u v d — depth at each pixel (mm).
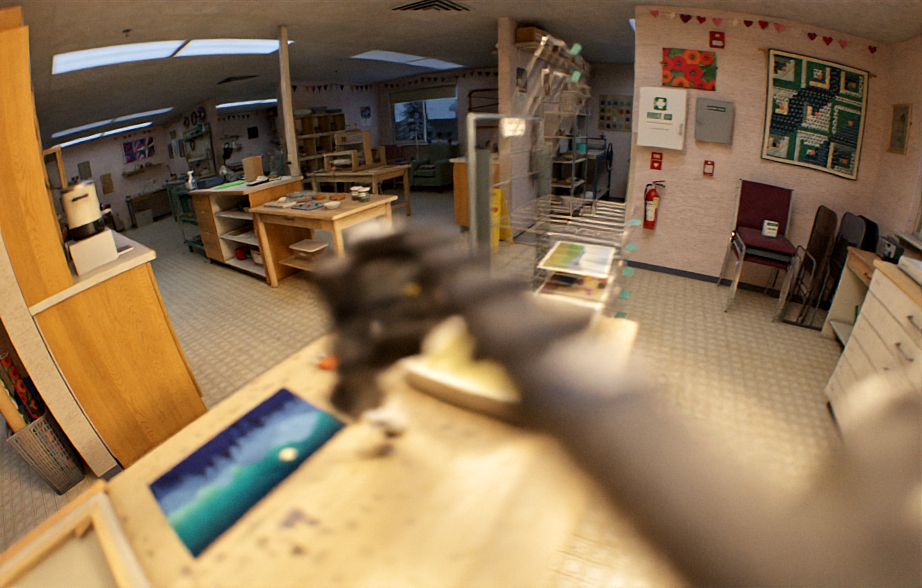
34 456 802
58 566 240
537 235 1948
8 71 470
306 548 399
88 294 995
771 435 1363
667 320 2383
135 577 276
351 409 332
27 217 705
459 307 195
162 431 1355
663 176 2809
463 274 234
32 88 863
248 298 2840
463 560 400
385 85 7177
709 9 2027
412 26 3149
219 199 3219
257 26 2323
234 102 6394
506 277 207
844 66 1627
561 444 129
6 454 945
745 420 1480
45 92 1638
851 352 1239
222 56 2898
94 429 1044
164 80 3042
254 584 336
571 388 124
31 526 697
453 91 6560
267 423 609
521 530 438
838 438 100
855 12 1166
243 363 2007
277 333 2331
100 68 1840
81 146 4924
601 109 5441
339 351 294
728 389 1698
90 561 276
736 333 2181
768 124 2167
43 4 662
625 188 5823
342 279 286
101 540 303
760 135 2258
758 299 2617
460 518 458
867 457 78
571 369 135
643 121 2576
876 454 77
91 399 1024
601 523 111
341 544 411
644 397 121
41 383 806
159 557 330
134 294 1190
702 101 2328
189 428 573
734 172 2488
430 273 241
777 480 80
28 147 645
